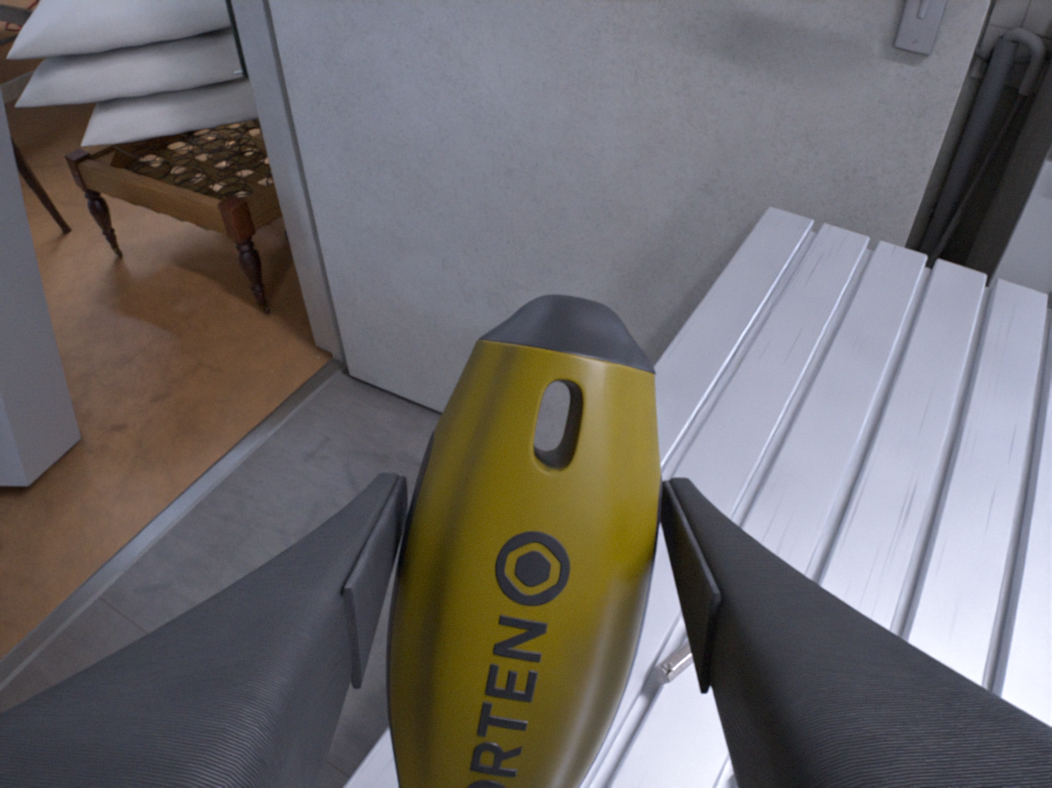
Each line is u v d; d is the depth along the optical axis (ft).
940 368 1.776
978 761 0.185
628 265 3.724
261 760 0.197
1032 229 3.410
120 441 5.137
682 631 1.338
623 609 0.342
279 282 6.447
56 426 4.838
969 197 4.796
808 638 0.245
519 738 0.325
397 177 4.088
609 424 0.336
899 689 0.217
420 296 4.621
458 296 4.457
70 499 4.771
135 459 5.023
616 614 0.339
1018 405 1.688
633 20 2.940
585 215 3.658
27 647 4.010
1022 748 0.189
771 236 2.173
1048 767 0.181
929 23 2.430
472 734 0.325
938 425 1.643
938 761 0.185
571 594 0.324
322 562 0.294
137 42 4.889
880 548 1.414
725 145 3.092
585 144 3.408
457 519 0.332
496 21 3.223
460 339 4.696
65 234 7.026
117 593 4.288
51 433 4.781
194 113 5.385
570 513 0.325
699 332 1.864
